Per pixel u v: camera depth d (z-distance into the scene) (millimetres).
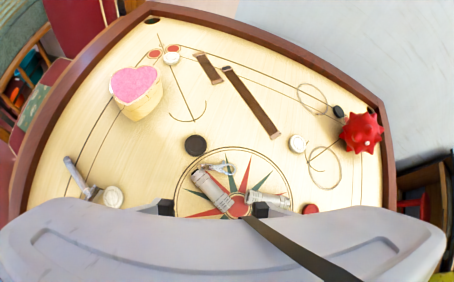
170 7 329
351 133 271
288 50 353
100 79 234
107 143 202
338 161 290
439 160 519
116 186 186
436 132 451
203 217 202
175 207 198
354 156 307
